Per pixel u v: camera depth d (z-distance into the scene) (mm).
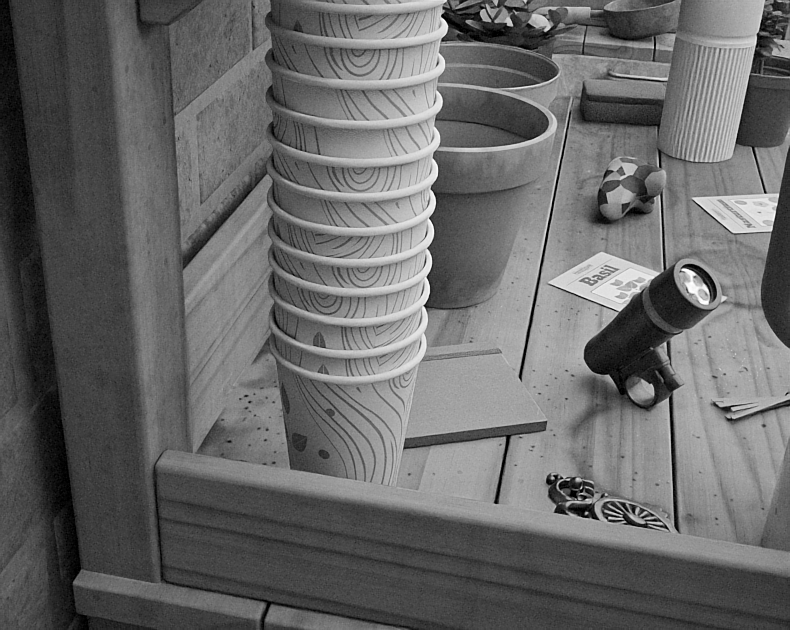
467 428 651
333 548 499
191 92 650
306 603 519
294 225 476
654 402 682
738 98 1085
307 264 483
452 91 844
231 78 727
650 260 893
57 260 456
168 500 507
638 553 463
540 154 746
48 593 552
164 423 509
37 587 539
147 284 465
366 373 507
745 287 856
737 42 1049
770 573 454
